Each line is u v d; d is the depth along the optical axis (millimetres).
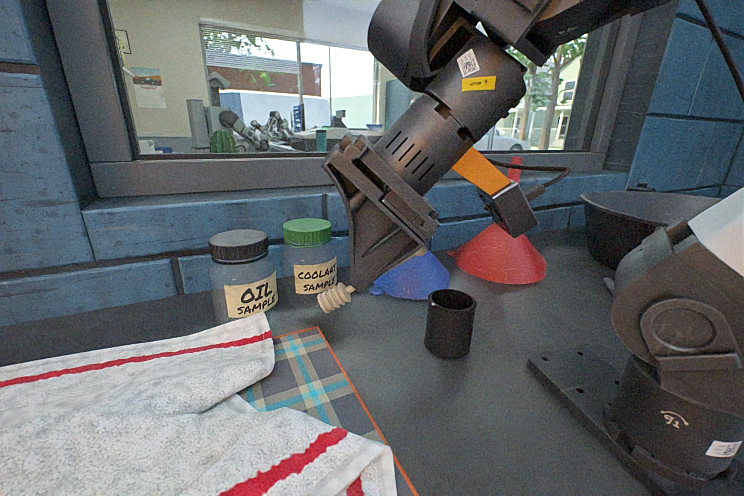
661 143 845
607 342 350
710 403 174
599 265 554
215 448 204
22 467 166
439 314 307
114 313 381
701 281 167
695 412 187
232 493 160
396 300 425
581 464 220
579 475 213
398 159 234
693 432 190
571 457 225
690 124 881
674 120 839
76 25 355
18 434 177
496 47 210
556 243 659
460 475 212
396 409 260
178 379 256
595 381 279
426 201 251
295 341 337
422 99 233
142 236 387
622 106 822
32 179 328
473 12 193
